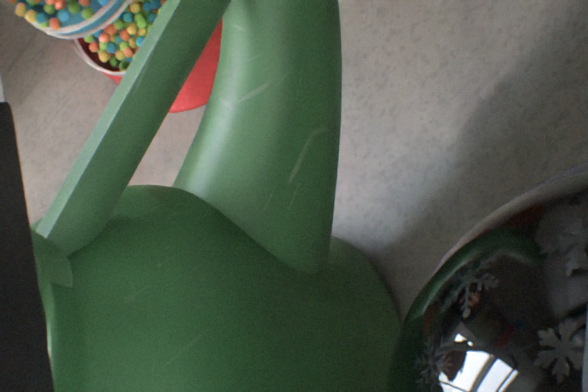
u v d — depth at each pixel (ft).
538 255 0.951
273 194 1.296
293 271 1.321
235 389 1.217
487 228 1.017
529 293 0.935
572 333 0.905
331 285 1.366
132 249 1.214
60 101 1.791
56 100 1.795
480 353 0.938
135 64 1.197
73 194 1.188
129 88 1.191
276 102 1.279
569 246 0.944
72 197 1.188
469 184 1.455
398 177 1.502
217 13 1.222
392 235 1.492
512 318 0.933
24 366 0.360
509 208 1.027
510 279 0.951
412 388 0.985
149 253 1.215
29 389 0.365
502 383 0.919
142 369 1.175
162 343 1.186
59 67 1.805
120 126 1.193
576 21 1.429
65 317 1.150
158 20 1.199
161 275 1.207
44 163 1.784
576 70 1.418
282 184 1.298
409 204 1.488
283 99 1.278
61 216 1.187
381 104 1.533
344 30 1.580
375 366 1.385
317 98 1.292
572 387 0.894
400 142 1.510
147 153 1.696
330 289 1.360
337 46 1.298
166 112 1.228
